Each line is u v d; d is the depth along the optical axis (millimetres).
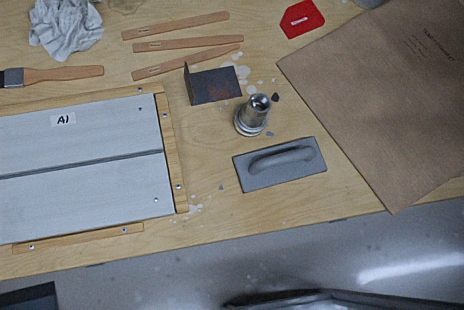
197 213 632
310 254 1476
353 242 1489
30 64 714
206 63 715
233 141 669
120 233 614
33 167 628
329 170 654
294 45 726
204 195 641
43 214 605
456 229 1504
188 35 733
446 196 641
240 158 648
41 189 617
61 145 639
